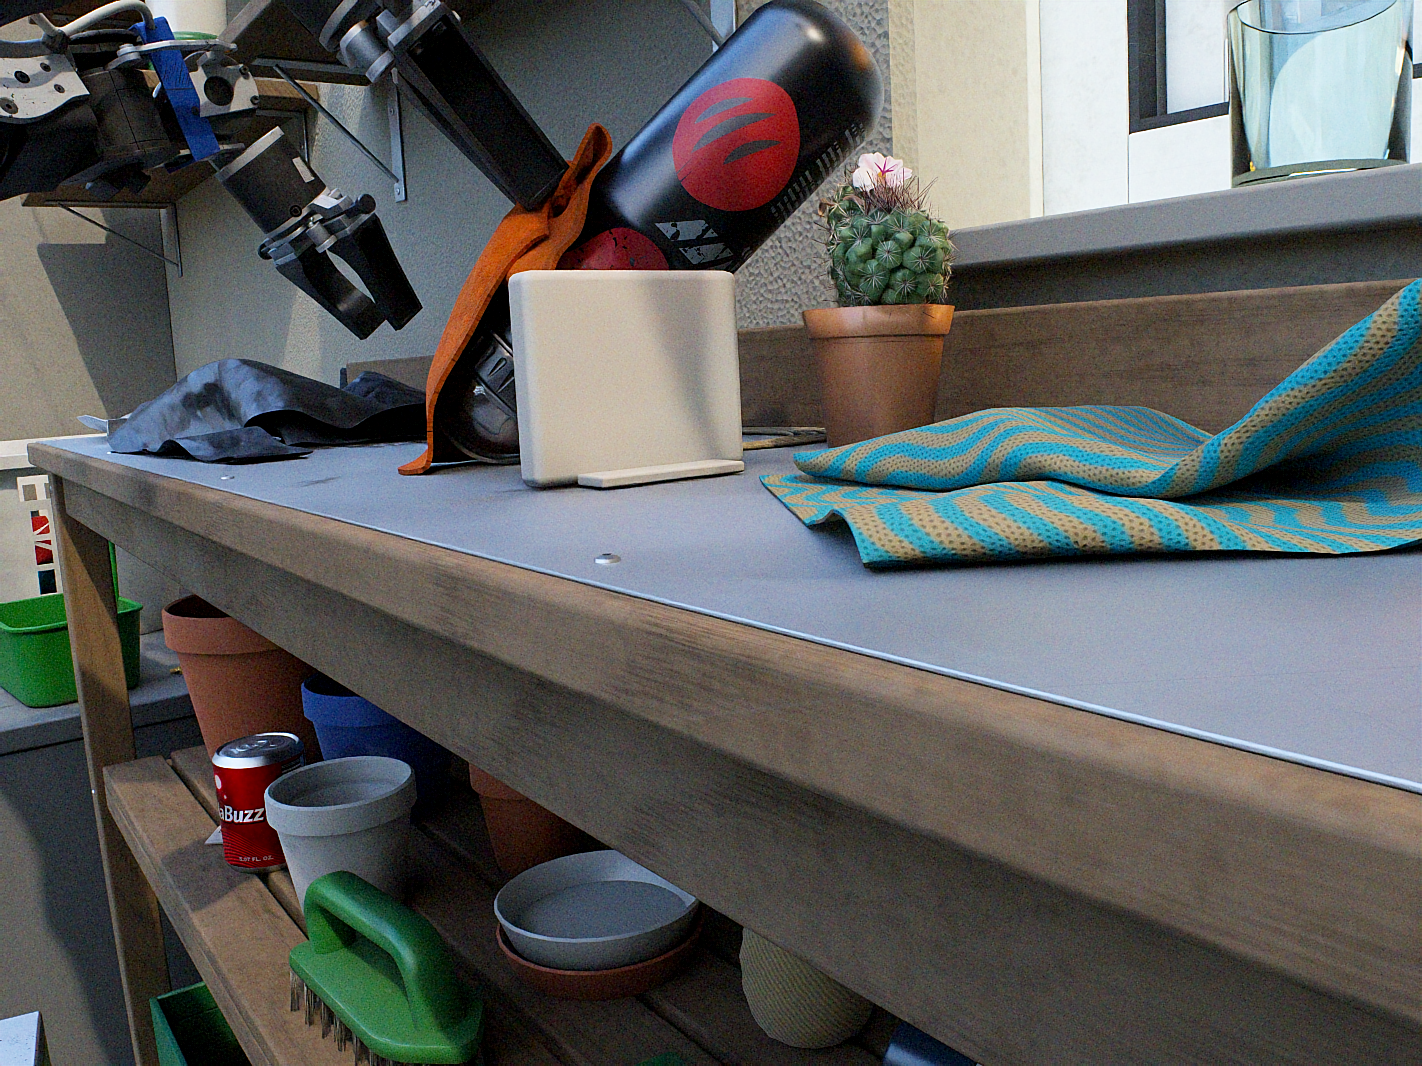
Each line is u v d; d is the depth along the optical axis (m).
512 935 0.655
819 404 0.633
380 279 0.807
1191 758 0.117
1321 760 0.111
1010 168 0.668
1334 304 0.402
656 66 0.772
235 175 0.757
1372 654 0.146
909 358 0.455
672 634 0.190
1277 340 0.421
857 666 0.159
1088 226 0.485
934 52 0.622
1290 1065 0.132
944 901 0.177
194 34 1.248
